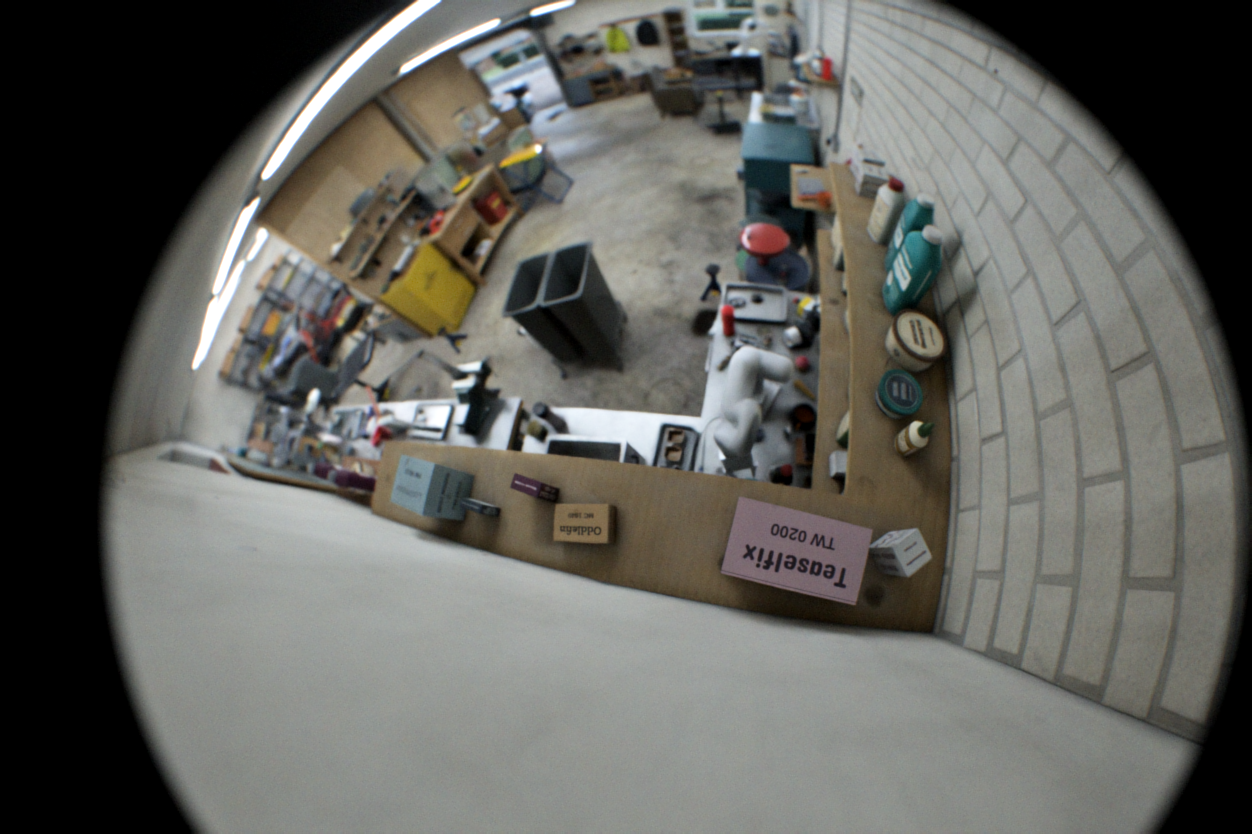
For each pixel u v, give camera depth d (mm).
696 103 2558
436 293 2409
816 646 386
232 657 61
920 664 320
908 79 265
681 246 2515
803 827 92
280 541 244
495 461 704
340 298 3913
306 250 1122
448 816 67
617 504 642
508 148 2262
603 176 2859
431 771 84
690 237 2513
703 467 1385
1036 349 272
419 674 148
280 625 112
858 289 599
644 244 2586
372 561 331
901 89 325
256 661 73
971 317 430
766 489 597
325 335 3470
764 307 1405
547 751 123
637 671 243
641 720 171
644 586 618
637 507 634
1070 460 230
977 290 393
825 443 903
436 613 249
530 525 671
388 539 501
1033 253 217
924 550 436
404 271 1987
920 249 395
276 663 83
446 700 135
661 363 2413
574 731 146
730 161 2579
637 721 169
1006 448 369
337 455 1903
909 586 532
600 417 1488
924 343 504
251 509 303
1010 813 65
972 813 76
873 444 569
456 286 2615
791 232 2354
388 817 53
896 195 441
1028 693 194
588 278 1698
